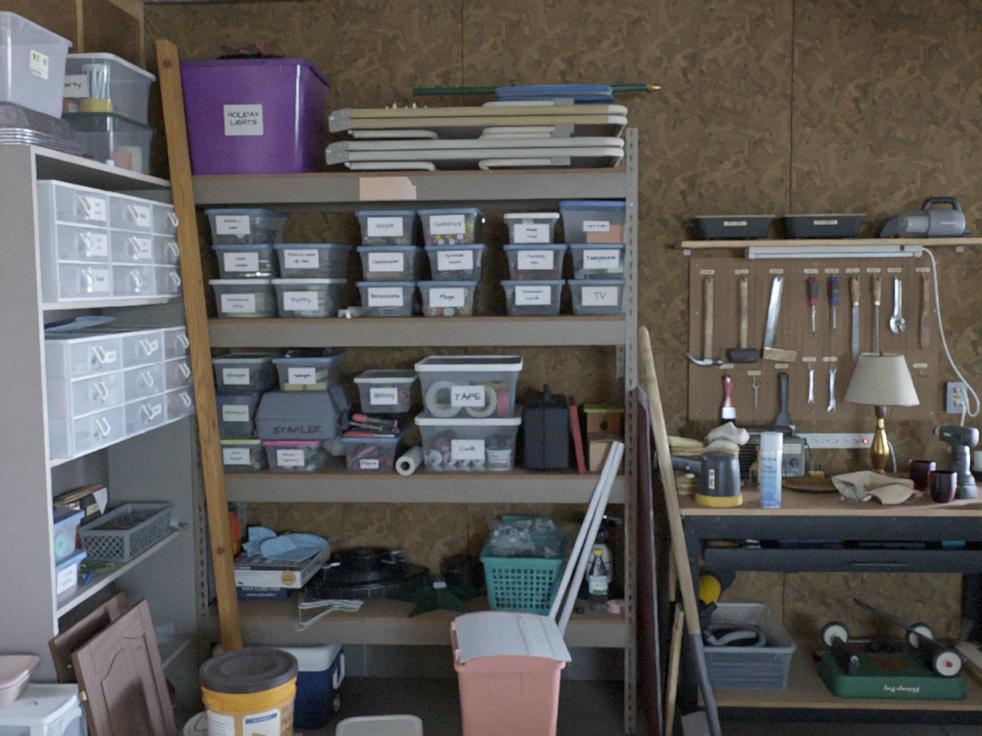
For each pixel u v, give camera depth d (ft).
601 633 11.123
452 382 11.166
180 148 10.572
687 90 12.102
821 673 11.196
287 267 11.113
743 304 12.033
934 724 10.447
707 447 10.950
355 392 12.681
